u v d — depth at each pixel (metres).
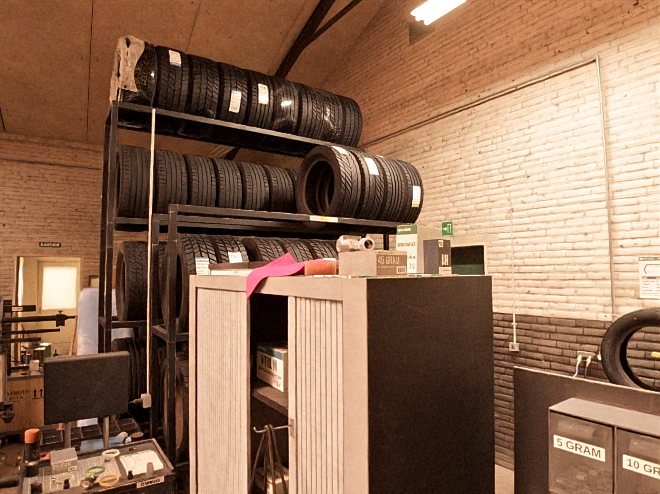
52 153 6.274
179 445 2.266
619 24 3.039
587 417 0.724
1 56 4.787
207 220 2.770
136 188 2.742
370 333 0.811
